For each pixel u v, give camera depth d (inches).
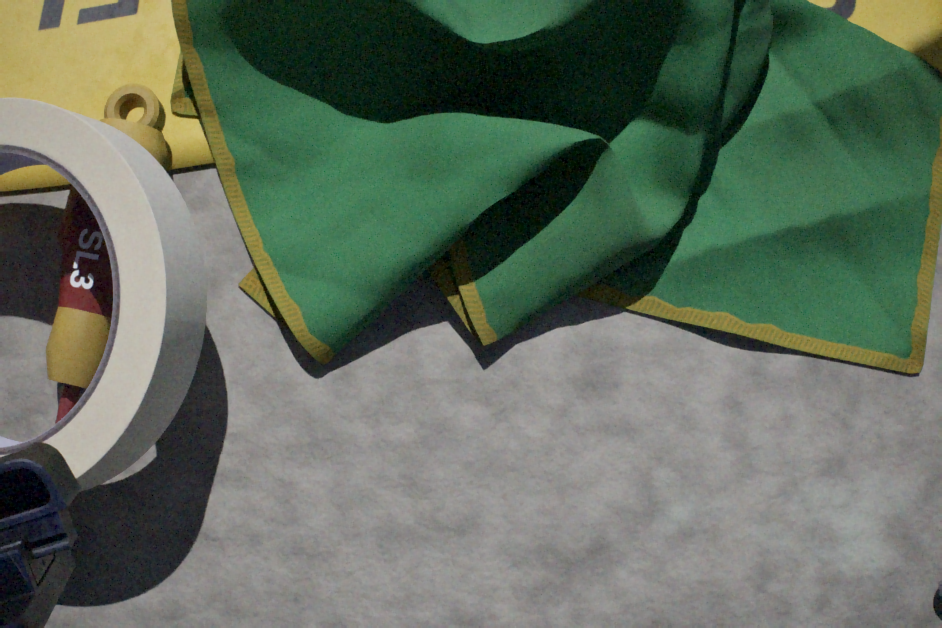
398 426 14.61
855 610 14.41
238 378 14.64
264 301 14.77
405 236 14.22
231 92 14.97
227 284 14.83
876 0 15.79
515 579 14.34
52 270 14.78
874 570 14.51
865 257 15.12
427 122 14.68
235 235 14.95
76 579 14.13
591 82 14.90
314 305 14.39
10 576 7.79
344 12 14.55
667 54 14.25
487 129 14.29
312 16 14.56
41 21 15.31
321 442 14.54
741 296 14.84
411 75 15.23
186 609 14.13
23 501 8.36
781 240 14.98
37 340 14.62
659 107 14.60
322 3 14.34
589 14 13.75
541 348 14.83
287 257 14.64
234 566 14.24
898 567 14.52
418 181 14.36
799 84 15.31
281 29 14.71
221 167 15.00
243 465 14.46
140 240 12.68
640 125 14.83
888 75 15.16
